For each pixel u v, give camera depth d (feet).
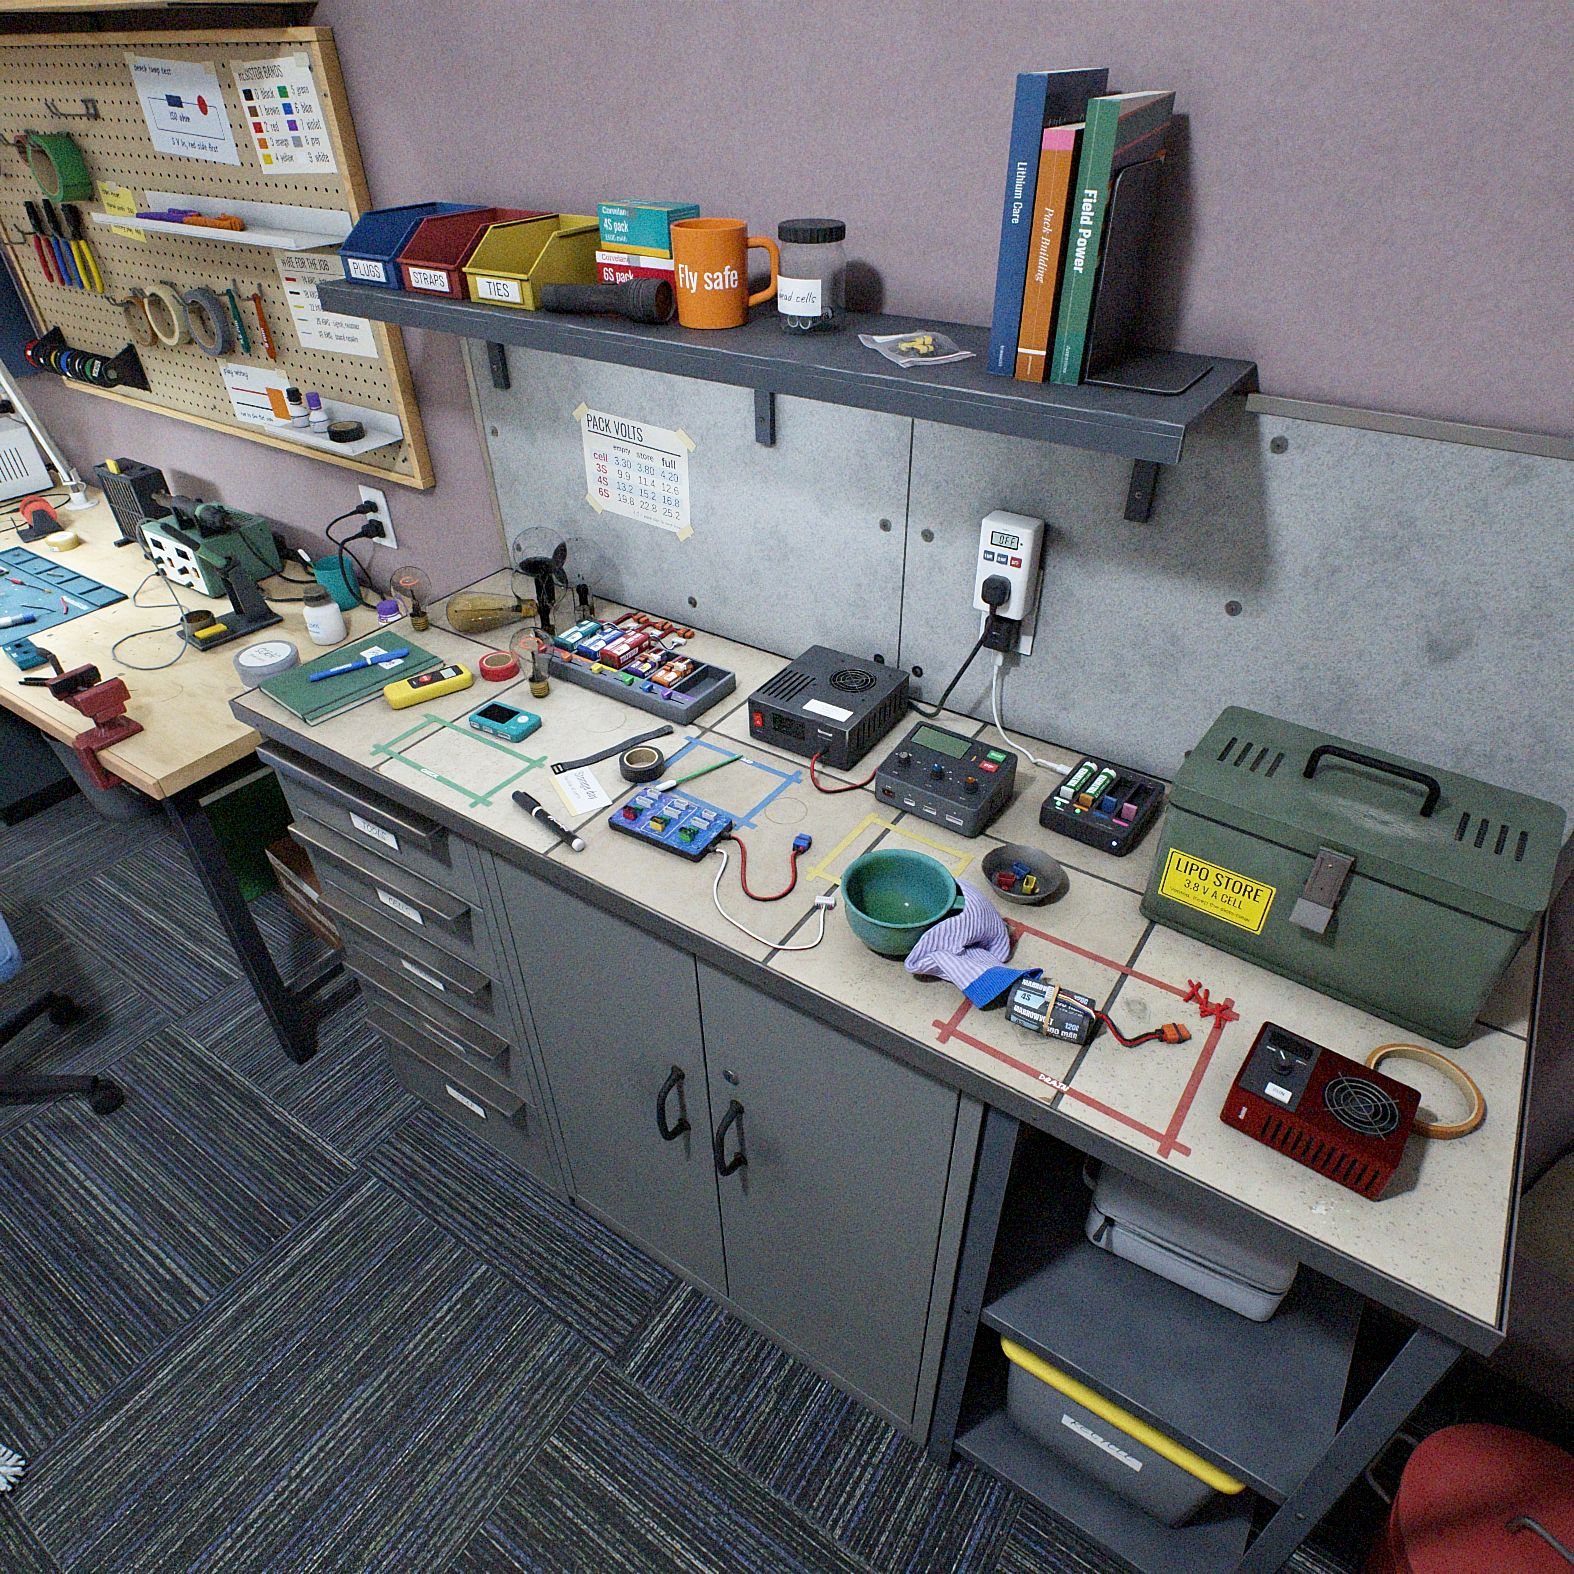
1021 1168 4.289
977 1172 3.314
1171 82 2.910
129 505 7.054
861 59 3.349
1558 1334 4.397
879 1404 4.740
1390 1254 2.482
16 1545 4.510
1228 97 2.854
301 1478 4.706
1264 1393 3.531
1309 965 3.126
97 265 6.493
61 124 5.931
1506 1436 4.036
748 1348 5.148
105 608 6.508
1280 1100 2.648
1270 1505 4.574
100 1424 4.901
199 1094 6.432
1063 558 3.818
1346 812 2.967
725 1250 4.836
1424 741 3.418
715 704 4.561
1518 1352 4.573
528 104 4.159
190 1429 4.878
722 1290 5.120
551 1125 5.292
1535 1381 4.604
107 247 6.322
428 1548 4.482
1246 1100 2.680
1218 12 2.771
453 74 4.292
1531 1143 3.998
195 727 5.363
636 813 3.821
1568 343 2.712
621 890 3.574
